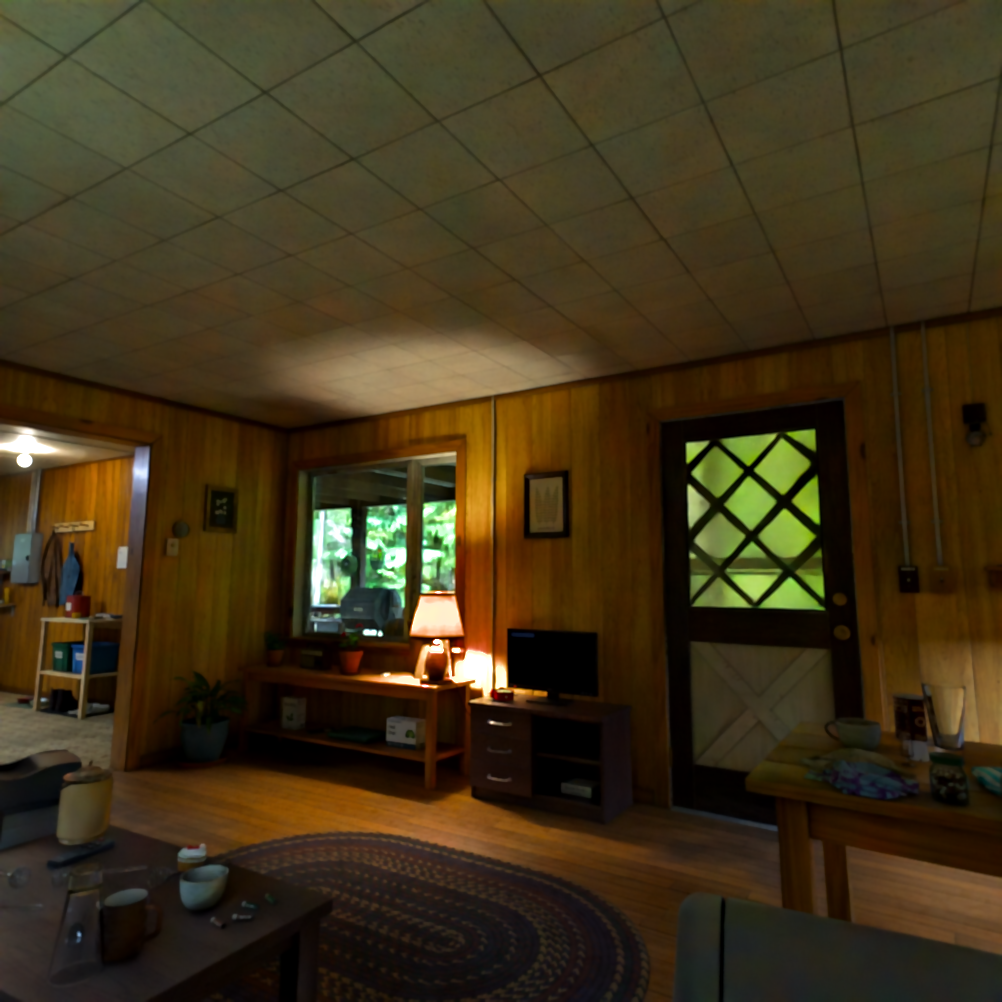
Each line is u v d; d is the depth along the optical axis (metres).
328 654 4.615
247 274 2.717
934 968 0.584
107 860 1.824
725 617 3.512
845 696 3.193
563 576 4.026
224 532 4.897
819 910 2.492
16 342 3.538
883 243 2.465
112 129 1.874
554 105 1.755
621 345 3.492
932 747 1.791
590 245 2.464
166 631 4.512
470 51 1.583
